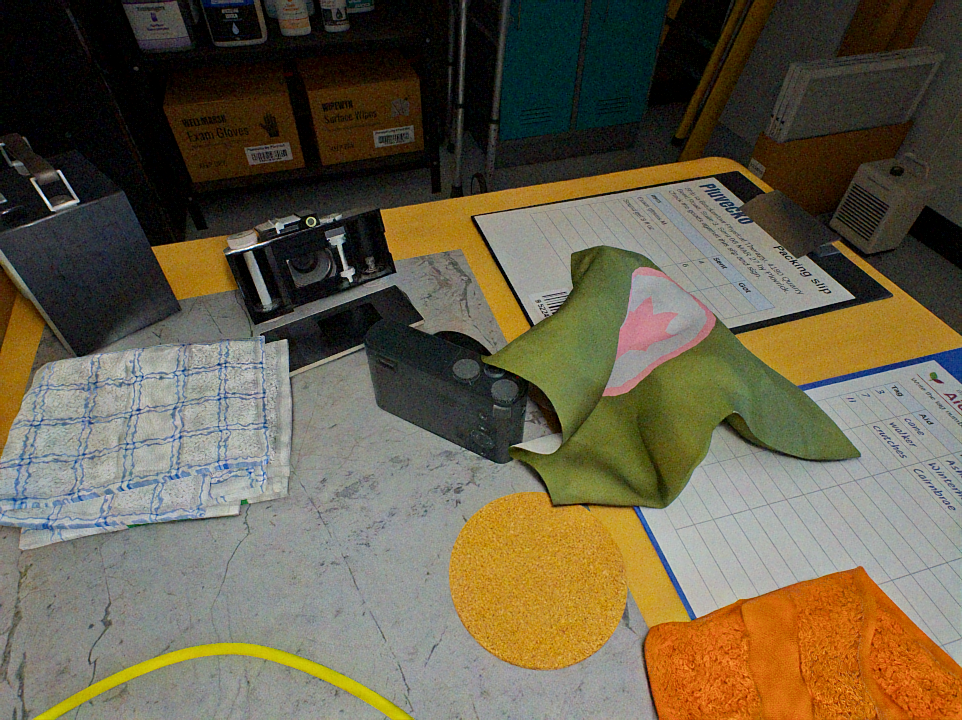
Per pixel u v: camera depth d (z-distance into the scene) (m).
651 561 0.329
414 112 1.896
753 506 0.349
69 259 0.390
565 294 0.486
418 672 0.286
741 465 0.370
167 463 0.333
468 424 0.355
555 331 0.324
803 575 0.320
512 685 0.282
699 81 1.968
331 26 1.664
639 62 2.022
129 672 0.280
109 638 0.295
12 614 0.303
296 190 2.054
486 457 0.371
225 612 0.305
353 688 0.276
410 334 0.359
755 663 0.253
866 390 0.416
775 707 0.245
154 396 0.367
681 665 0.259
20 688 0.279
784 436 0.337
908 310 0.482
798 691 0.249
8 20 1.184
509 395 0.325
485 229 0.551
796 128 1.691
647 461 0.352
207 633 0.298
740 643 0.258
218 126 1.736
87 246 0.394
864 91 1.682
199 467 0.331
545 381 0.303
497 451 0.360
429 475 0.364
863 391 0.415
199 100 1.686
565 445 0.372
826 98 1.652
